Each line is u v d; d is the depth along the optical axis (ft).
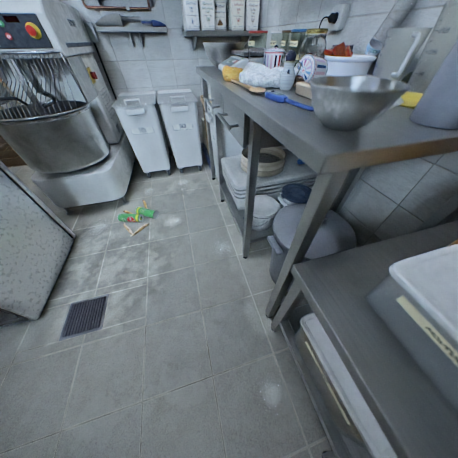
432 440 0.862
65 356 2.774
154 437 2.204
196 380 2.572
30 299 2.974
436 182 2.234
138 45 5.246
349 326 1.206
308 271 1.494
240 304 3.308
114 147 5.328
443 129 1.189
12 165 7.059
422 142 1.057
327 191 1.141
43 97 4.356
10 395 2.471
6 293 2.648
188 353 2.794
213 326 3.056
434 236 1.752
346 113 1.014
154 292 3.473
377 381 1.012
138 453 2.119
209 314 3.189
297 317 2.535
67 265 3.900
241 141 2.273
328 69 2.462
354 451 1.708
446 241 1.708
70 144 3.763
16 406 2.396
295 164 4.110
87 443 2.174
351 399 1.477
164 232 4.557
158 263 3.925
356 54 2.780
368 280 1.436
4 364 2.709
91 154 4.138
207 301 3.349
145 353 2.797
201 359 2.741
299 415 2.327
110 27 4.603
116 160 4.899
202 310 3.239
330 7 3.078
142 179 6.303
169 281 3.630
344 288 1.391
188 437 2.203
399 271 1.034
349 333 1.178
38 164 3.799
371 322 1.223
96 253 4.122
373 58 2.258
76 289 3.523
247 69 2.325
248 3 4.661
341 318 1.241
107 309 3.257
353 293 1.363
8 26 2.995
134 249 4.191
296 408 2.371
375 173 2.932
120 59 5.343
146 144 5.380
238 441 2.179
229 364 2.697
